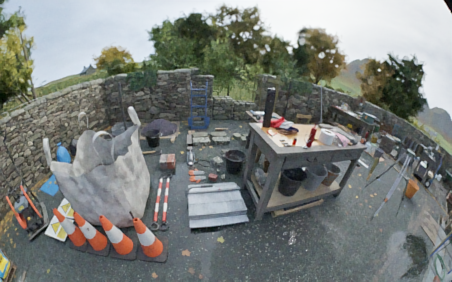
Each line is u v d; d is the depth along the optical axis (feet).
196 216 4.656
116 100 11.556
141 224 3.039
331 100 15.000
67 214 3.804
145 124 12.321
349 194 5.803
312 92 14.162
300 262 3.413
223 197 5.459
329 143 3.995
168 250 3.807
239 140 10.457
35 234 2.360
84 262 2.680
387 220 3.808
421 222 2.471
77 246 2.979
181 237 4.274
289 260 3.537
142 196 4.827
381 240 3.099
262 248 4.002
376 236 3.366
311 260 3.395
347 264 2.882
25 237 2.030
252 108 14.015
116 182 3.524
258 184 5.711
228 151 7.466
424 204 3.319
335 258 3.228
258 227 4.711
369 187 6.075
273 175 3.921
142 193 4.859
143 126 11.915
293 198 5.035
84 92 8.575
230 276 3.238
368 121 9.736
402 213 3.738
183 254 3.754
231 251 3.944
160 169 7.244
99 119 10.765
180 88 12.177
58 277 1.769
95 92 9.827
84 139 4.772
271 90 4.261
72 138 7.233
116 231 3.138
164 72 11.251
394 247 2.486
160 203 5.413
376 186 6.065
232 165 6.894
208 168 7.556
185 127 12.066
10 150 2.848
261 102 13.833
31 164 4.376
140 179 4.886
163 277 3.045
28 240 2.039
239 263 3.583
